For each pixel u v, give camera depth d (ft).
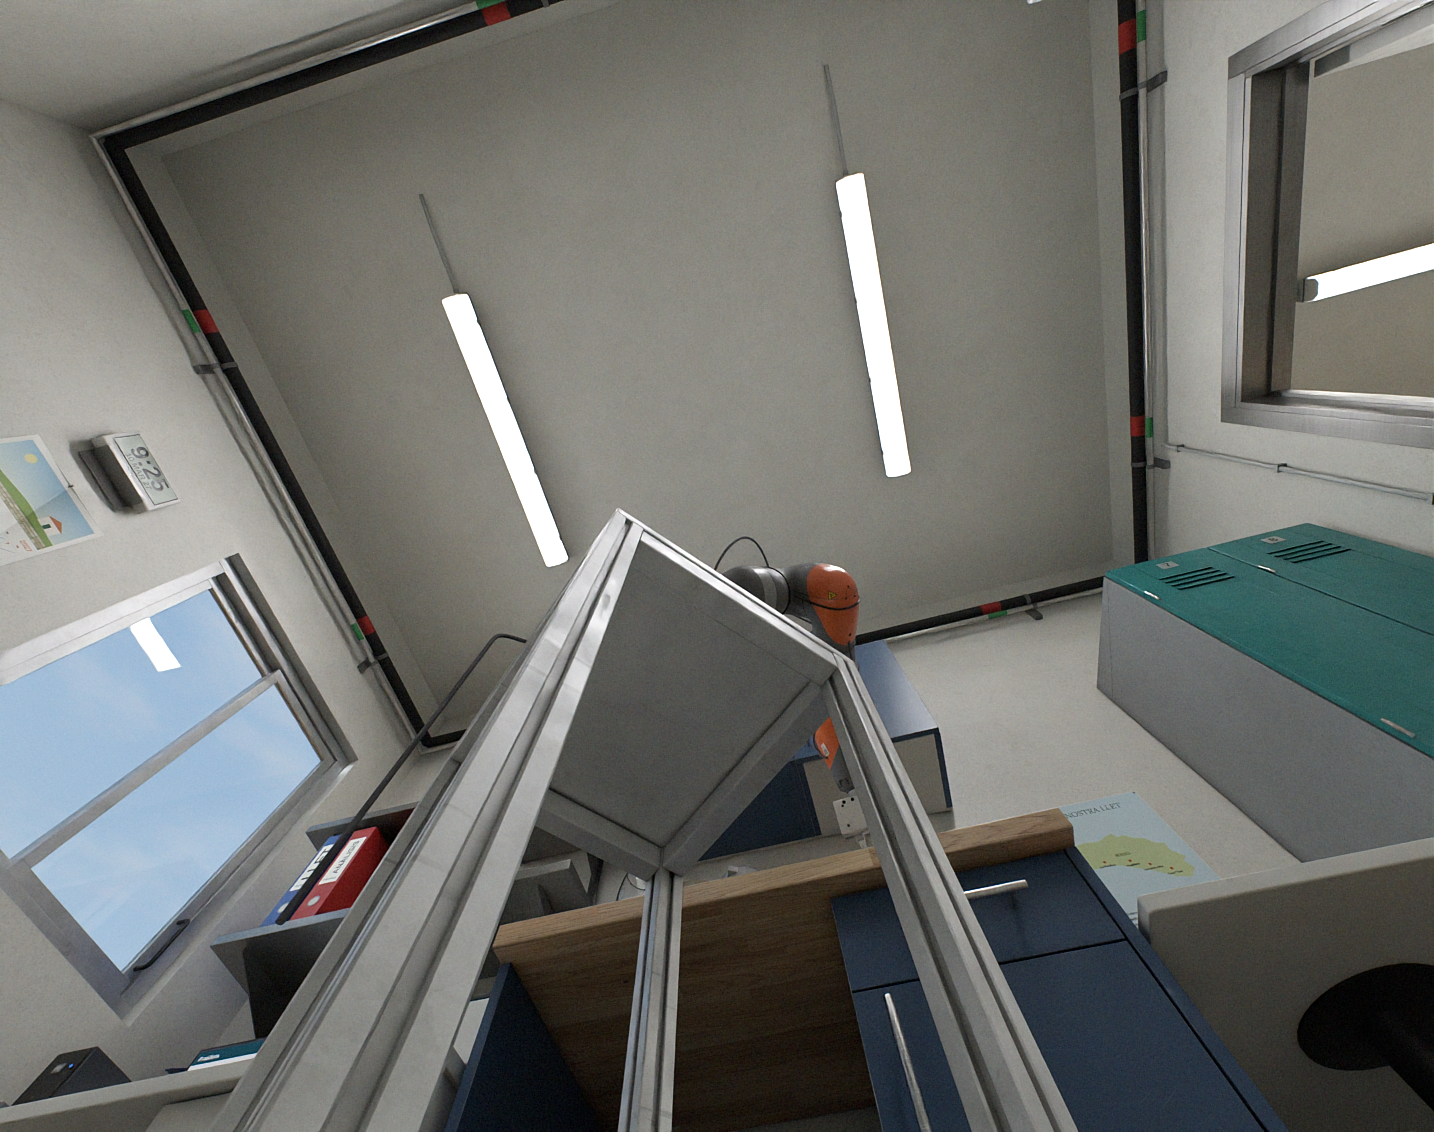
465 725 9.576
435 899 0.680
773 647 2.350
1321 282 7.871
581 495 8.613
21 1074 4.040
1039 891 2.744
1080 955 2.450
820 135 7.134
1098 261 7.635
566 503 8.651
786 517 8.759
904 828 1.579
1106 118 6.913
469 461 8.427
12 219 5.358
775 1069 3.467
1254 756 4.437
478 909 0.700
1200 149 5.829
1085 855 4.713
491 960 5.031
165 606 6.064
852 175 6.972
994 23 6.782
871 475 8.558
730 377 8.075
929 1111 2.112
